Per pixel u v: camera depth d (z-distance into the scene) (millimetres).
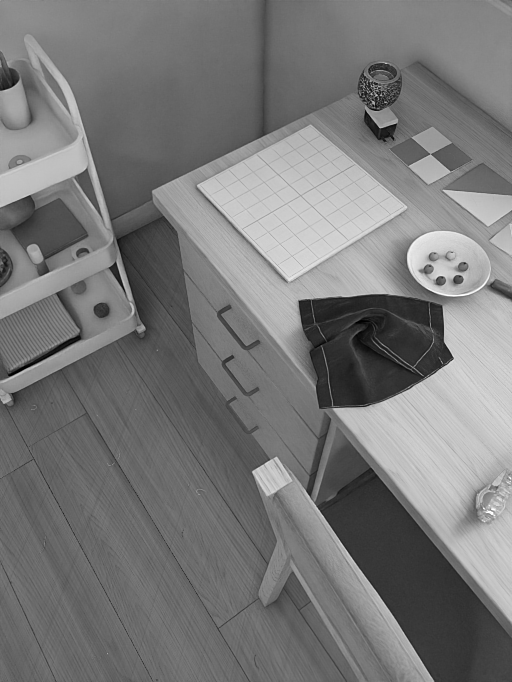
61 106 1226
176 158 1998
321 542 686
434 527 857
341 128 1270
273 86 1943
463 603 1060
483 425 935
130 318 1687
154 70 1706
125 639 1467
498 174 1197
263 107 2061
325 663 1439
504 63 1199
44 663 1442
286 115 1964
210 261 1097
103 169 1853
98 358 1856
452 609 1053
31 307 1753
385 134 1246
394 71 1192
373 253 1104
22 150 1264
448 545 845
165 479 1664
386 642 635
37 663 1442
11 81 1234
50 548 1574
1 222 1479
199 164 2080
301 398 1120
